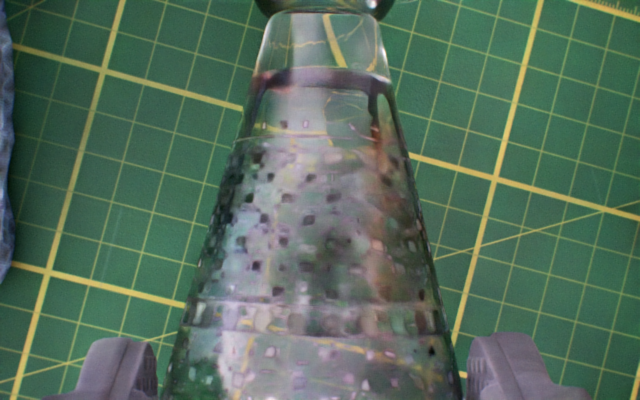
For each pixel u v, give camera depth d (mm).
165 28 237
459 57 247
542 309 250
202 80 238
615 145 253
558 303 250
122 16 236
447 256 246
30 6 233
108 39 235
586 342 251
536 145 250
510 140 249
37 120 233
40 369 233
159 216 237
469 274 247
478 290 248
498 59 248
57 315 233
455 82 247
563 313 251
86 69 234
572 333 251
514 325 249
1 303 232
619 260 253
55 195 233
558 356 250
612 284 252
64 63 234
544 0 250
